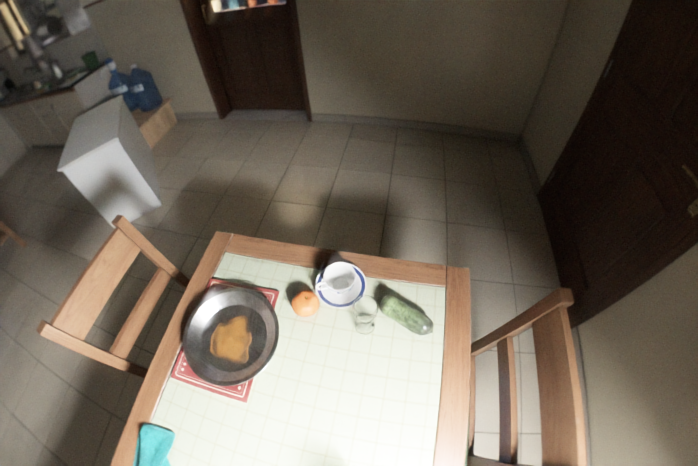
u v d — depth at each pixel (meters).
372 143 2.375
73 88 2.050
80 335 0.598
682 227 0.664
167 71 2.433
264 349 0.647
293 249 0.843
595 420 0.869
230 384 0.570
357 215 1.881
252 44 2.302
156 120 2.566
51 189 2.342
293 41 2.230
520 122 2.168
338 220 1.863
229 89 2.725
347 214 1.891
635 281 0.864
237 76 2.594
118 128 1.610
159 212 2.001
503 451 0.537
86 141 1.558
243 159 2.337
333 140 2.429
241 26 2.184
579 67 1.346
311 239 1.776
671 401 0.548
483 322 1.370
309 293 0.706
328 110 2.521
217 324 0.692
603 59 1.112
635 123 0.921
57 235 1.907
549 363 0.496
